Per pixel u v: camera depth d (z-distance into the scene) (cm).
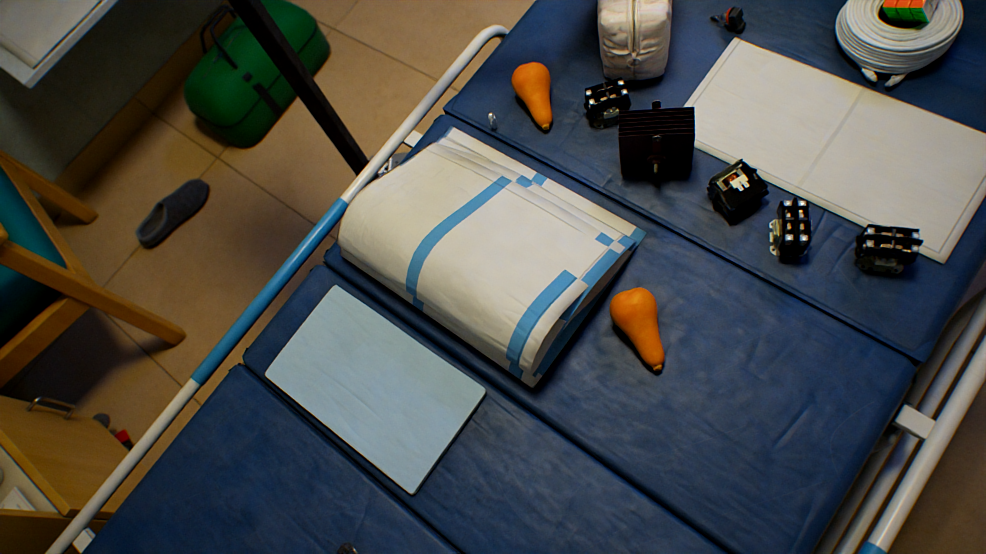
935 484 137.2
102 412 188.7
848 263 94.9
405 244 99.3
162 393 186.7
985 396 141.2
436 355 102.2
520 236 99.0
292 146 210.4
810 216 98.7
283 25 203.0
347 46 221.7
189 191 206.0
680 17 117.7
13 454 130.0
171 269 202.6
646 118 98.6
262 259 196.4
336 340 107.0
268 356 110.1
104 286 206.1
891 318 90.8
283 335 111.0
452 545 93.3
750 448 88.6
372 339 105.6
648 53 106.8
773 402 90.1
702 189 104.2
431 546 93.0
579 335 99.7
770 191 101.6
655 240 102.8
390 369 102.9
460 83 205.0
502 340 92.9
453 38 212.6
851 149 100.8
